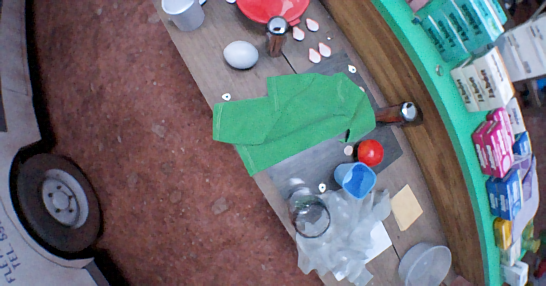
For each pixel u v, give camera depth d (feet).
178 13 1.449
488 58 0.787
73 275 2.282
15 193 2.130
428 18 1.022
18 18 3.052
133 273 4.052
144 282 4.042
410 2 1.088
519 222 0.917
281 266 4.084
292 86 1.709
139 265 4.070
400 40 1.180
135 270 4.058
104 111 4.231
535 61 0.611
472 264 1.280
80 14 4.351
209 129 4.211
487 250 1.041
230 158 4.190
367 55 1.627
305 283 4.065
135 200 4.143
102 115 4.227
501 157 0.886
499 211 0.958
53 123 4.224
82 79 4.269
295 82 1.716
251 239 4.115
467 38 0.842
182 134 4.206
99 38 4.316
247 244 4.107
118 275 4.051
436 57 1.105
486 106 0.924
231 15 1.760
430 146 1.426
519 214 0.918
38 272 1.701
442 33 0.992
